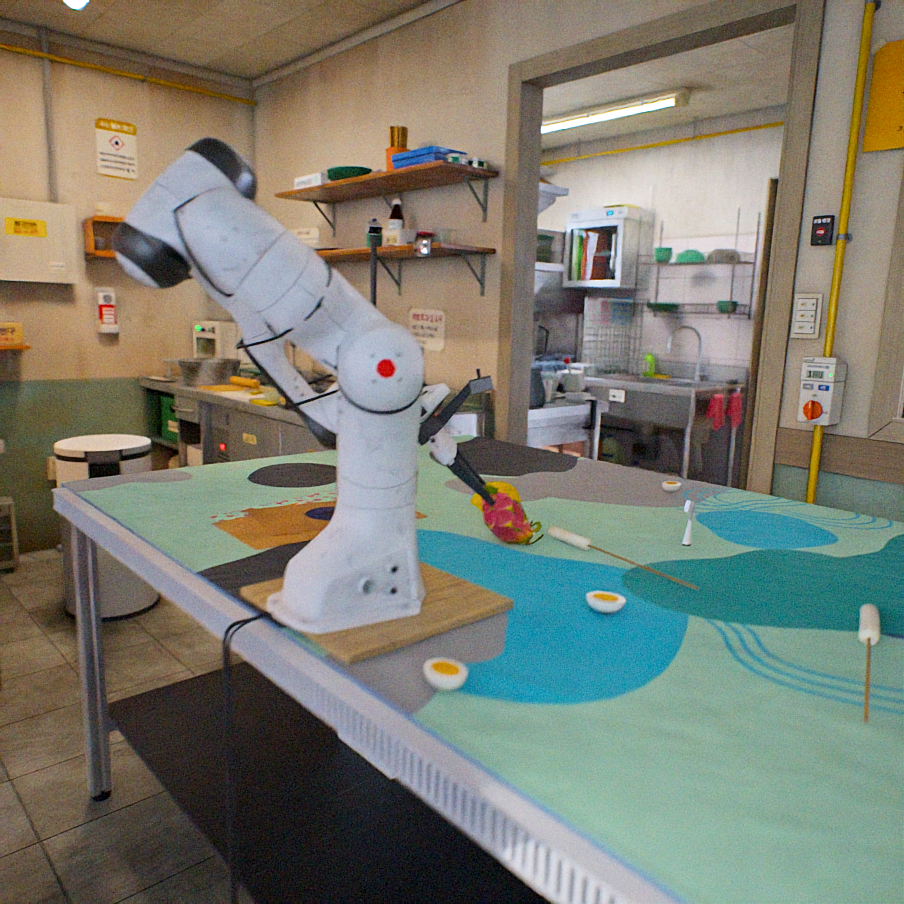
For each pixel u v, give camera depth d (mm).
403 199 3219
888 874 567
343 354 909
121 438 2968
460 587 1099
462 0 2825
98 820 1790
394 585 991
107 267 3716
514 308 2800
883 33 1807
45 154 3460
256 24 3244
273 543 1317
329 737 1753
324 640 911
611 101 4241
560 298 5141
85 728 1835
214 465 1957
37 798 1863
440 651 919
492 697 812
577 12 2455
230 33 3359
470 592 1081
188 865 1655
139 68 3672
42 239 3422
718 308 4448
